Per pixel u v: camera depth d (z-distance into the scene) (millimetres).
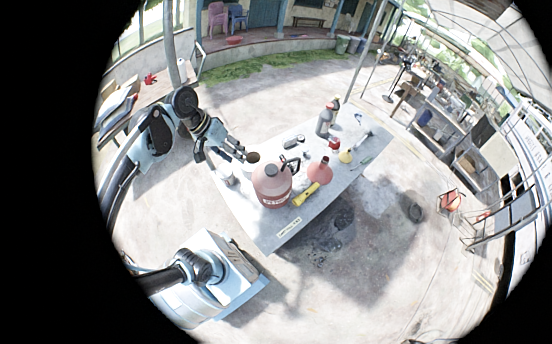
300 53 4014
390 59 6637
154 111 135
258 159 790
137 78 764
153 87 929
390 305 910
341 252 1244
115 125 495
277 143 937
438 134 2448
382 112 2938
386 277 1121
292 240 1221
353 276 1103
